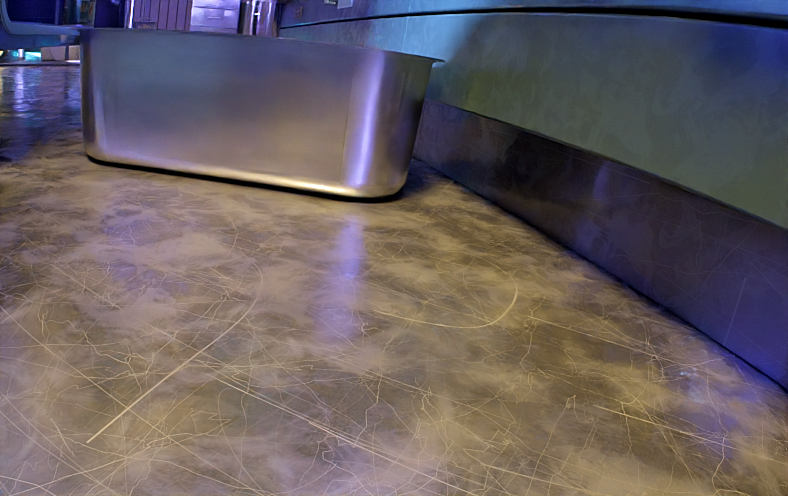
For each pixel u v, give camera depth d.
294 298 0.295
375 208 0.492
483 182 0.607
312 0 1.229
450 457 0.190
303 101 0.453
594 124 0.369
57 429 0.161
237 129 0.469
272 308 0.280
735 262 0.305
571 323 0.317
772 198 0.236
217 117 0.465
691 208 0.340
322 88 0.447
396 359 0.252
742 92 0.249
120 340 0.224
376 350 0.257
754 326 0.289
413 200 0.541
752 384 0.266
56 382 0.185
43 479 0.138
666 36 0.297
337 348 0.253
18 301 0.233
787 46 0.217
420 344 0.269
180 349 0.228
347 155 0.471
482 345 0.277
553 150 0.487
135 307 0.254
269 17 1.755
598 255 0.433
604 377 0.259
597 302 0.356
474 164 0.625
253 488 0.159
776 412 0.237
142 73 0.451
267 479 0.164
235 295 0.287
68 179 0.442
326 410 0.206
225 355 0.230
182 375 0.210
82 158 0.521
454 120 0.668
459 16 0.552
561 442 0.205
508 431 0.209
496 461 0.190
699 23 0.271
